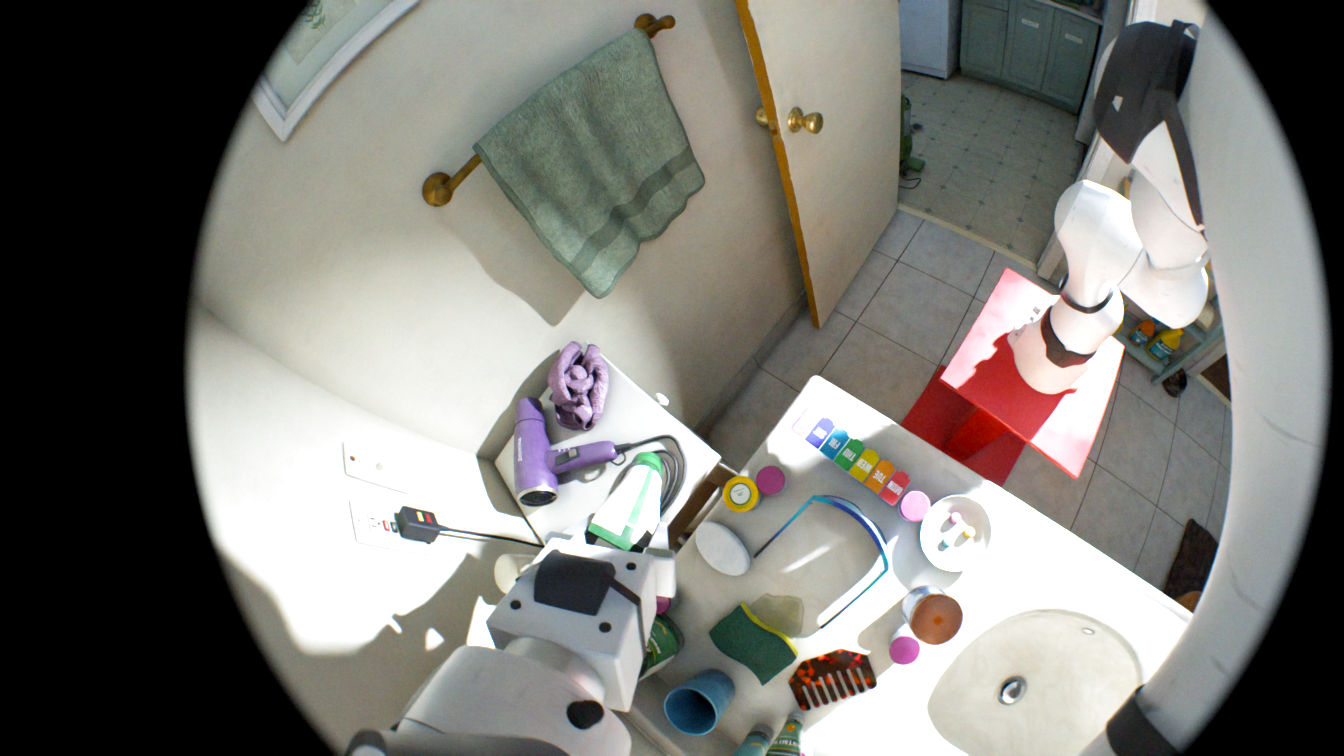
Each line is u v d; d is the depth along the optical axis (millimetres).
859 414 539
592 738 79
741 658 401
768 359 1549
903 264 1597
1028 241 1492
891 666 374
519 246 558
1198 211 97
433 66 279
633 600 160
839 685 374
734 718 379
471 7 262
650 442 621
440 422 558
